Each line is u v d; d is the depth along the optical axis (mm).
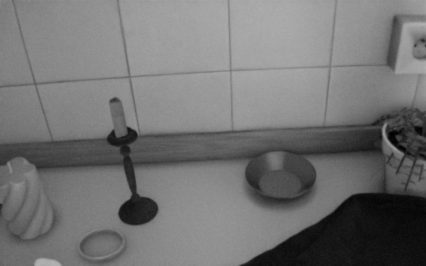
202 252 559
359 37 612
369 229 572
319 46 620
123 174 699
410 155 522
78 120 681
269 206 624
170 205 635
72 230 599
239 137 693
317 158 710
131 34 601
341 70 644
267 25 600
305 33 608
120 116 525
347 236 559
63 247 572
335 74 648
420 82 658
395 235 559
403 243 547
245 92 662
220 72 641
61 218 619
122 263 548
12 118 675
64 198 655
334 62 636
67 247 572
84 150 699
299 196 638
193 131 701
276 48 620
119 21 589
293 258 538
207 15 589
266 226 592
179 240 578
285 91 663
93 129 692
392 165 568
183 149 704
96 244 576
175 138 691
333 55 629
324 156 714
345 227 566
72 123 684
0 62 616
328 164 696
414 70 603
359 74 648
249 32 605
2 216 625
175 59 626
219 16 590
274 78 649
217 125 696
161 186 671
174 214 619
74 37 600
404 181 563
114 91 653
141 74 638
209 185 668
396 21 583
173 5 579
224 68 637
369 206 590
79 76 636
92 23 589
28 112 669
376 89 664
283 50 623
